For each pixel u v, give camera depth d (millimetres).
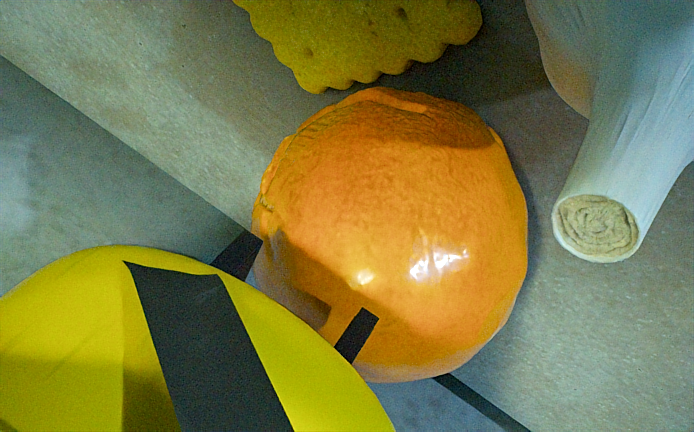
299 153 166
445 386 319
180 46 222
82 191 298
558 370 255
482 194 159
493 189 161
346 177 156
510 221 165
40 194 292
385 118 162
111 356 98
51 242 288
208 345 99
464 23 159
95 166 302
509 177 169
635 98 92
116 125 276
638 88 92
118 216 299
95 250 120
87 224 294
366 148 157
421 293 155
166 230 303
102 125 281
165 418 94
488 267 159
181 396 89
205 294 110
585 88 108
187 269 115
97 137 306
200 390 91
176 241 303
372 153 156
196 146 260
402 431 308
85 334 101
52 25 247
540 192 194
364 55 180
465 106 177
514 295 173
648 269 196
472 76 176
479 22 161
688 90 91
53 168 297
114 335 101
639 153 88
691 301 197
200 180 276
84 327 102
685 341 211
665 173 89
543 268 217
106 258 116
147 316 101
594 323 225
